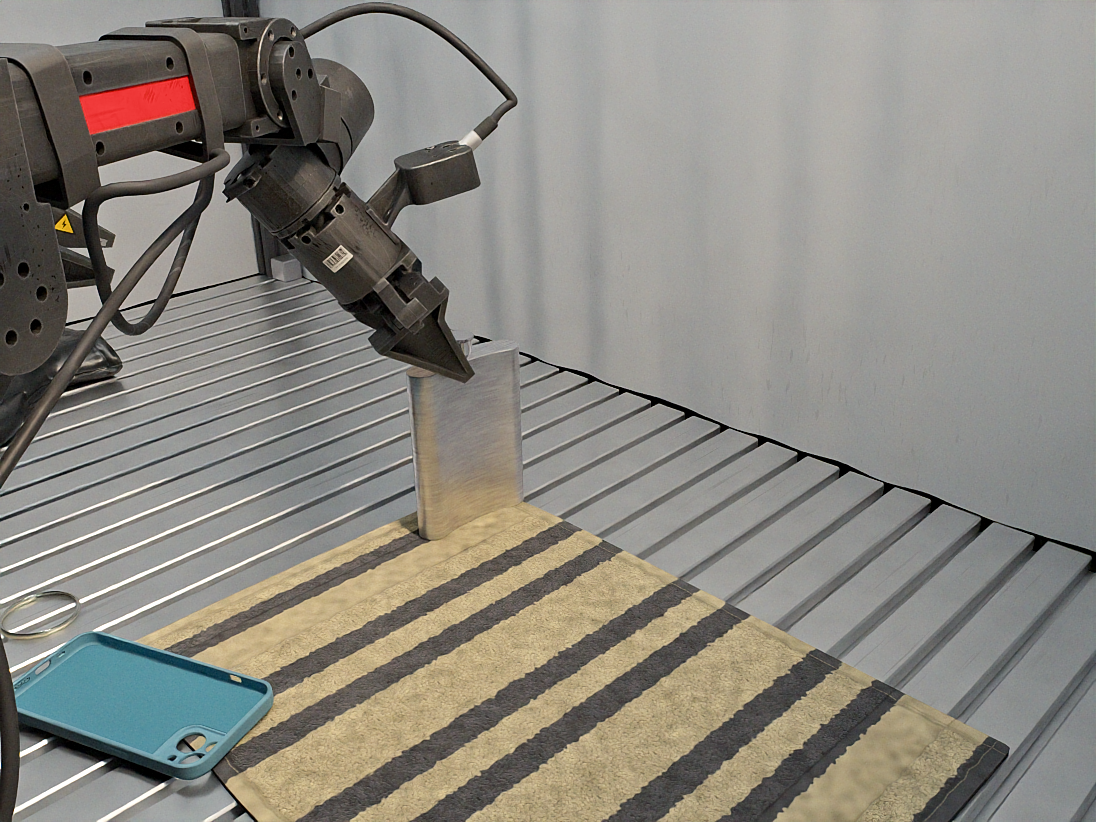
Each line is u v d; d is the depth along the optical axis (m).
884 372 0.826
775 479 0.863
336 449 0.926
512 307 1.113
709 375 0.954
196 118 0.536
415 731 0.596
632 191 0.951
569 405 1.001
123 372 1.095
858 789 0.551
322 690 0.630
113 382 1.071
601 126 0.949
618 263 0.989
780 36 0.801
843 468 1.313
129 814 0.557
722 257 0.902
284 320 1.230
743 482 0.859
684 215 0.921
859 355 0.842
